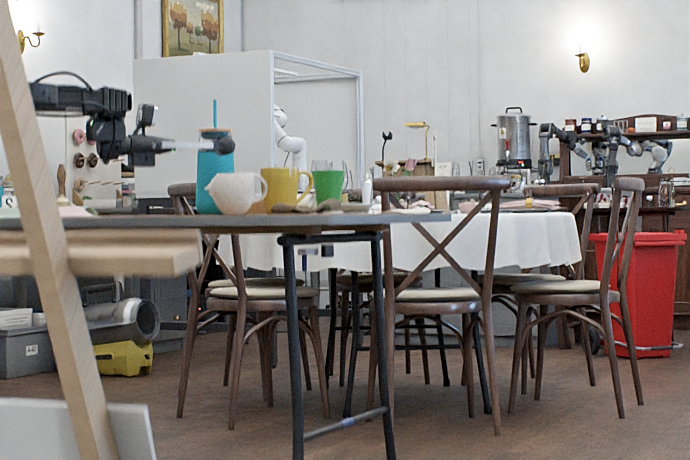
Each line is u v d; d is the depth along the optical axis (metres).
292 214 2.797
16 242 1.360
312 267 4.850
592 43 9.333
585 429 4.680
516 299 5.139
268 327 5.279
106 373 6.441
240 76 6.733
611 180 8.453
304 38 10.231
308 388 5.837
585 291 5.003
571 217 5.209
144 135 2.867
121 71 8.885
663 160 9.087
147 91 6.962
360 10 10.040
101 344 6.474
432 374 6.364
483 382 5.074
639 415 4.989
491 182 4.535
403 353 7.357
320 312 7.784
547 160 8.616
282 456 4.225
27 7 7.965
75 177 7.504
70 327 1.265
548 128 8.643
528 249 4.924
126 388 5.982
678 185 8.569
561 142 9.249
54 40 8.208
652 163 9.117
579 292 5.003
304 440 2.921
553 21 9.443
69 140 7.454
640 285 6.884
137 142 2.844
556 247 5.039
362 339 7.705
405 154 9.909
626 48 9.237
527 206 5.225
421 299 4.631
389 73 9.952
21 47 7.889
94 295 7.351
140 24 9.048
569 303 4.989
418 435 4.597
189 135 6.860
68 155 7.444
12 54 1.249
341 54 10.108
